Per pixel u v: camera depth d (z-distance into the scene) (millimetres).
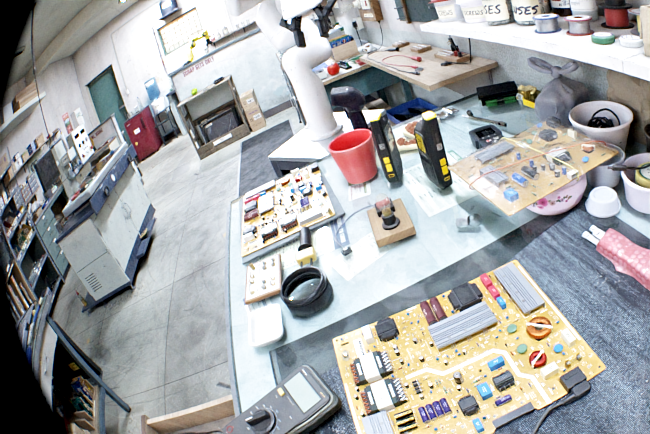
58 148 1825
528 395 384
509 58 1179
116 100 5242
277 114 4682
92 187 1822
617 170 599
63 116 3740
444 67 1318
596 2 687
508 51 1165
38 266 2013
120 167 2377
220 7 5528
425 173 815
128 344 1647
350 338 515
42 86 2880
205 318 1774
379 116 767
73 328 1825
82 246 1775
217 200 2995
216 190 3185
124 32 4680
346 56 2253
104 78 4904
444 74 1245
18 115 1818
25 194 2154
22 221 2044
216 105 4298
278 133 3990
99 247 1865
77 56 4177
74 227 1684
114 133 3659
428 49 1616
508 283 523
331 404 400
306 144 1238
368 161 869
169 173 4162
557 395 372
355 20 2520
